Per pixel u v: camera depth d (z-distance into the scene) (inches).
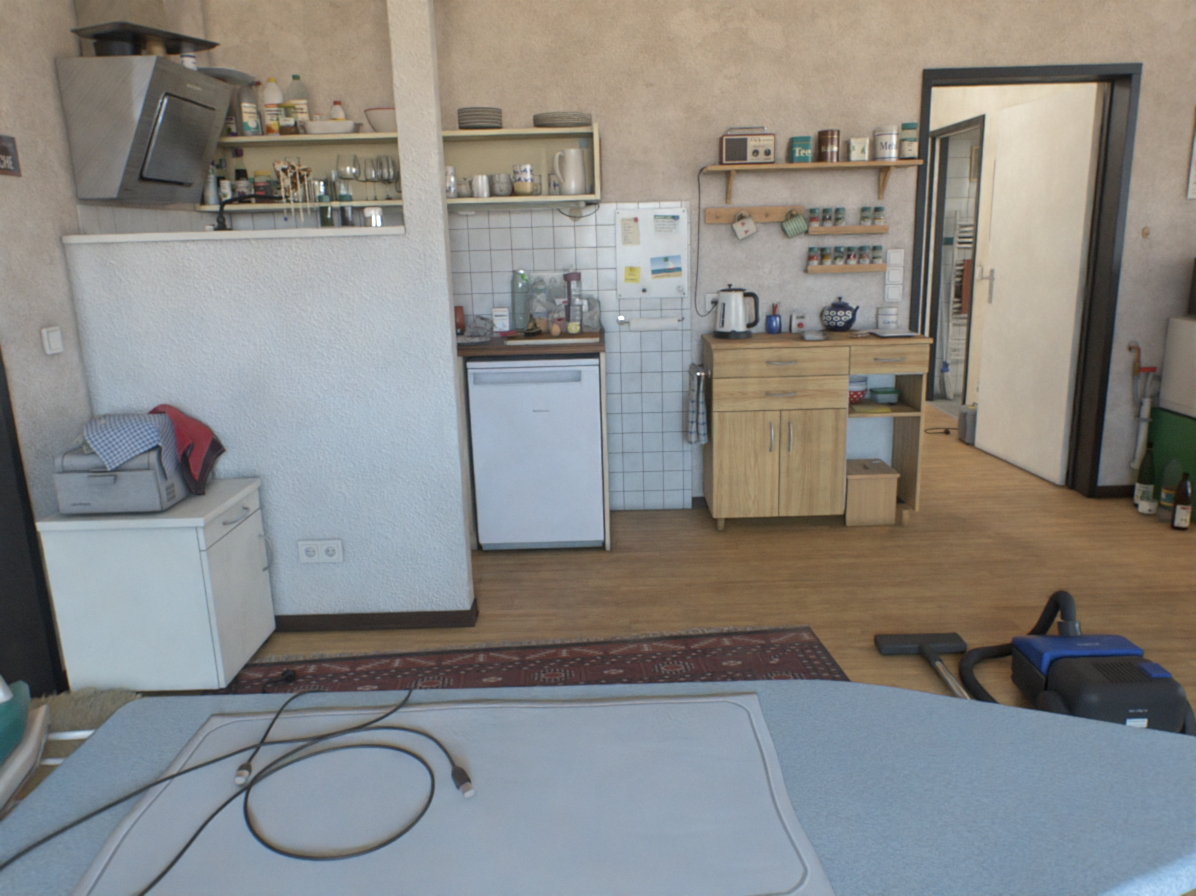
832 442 154.91
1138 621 119.86
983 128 221.00
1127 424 171.15
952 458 206.77
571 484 148.86
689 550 151.46
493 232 161.66
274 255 112.24
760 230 162.13
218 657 105.86
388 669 111.73
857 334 152.76
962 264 272.46
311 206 147.81
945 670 104.49
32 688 107.04
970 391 234.08
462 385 145.36
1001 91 211.09
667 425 170.38
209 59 154.63
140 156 116.40
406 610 123.83
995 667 108.47
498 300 164.57
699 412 156.89
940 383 278.18
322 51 154.52
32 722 34.26
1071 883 25.04
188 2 147.32
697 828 27.74
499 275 163.49
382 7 152.91
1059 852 26.29
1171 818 27.65
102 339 114.64
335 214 160.75
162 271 112.64
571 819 28.34
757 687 36.30
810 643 115.63
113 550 102.50
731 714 34.21
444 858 26.70
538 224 161.36
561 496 149.35
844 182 160.21
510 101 156.64
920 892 24.86
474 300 164.55
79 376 114.18
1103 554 144.40
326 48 154.41
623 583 137.89
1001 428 203.51
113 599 103.94
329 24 153.50
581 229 161.61
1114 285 164.37
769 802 28.87
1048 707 90.16
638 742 32.54
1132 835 26.93
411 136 108.94
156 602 104.06
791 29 154.09
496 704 35.42
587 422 146.35
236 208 147.82
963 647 111.66
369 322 114.31
